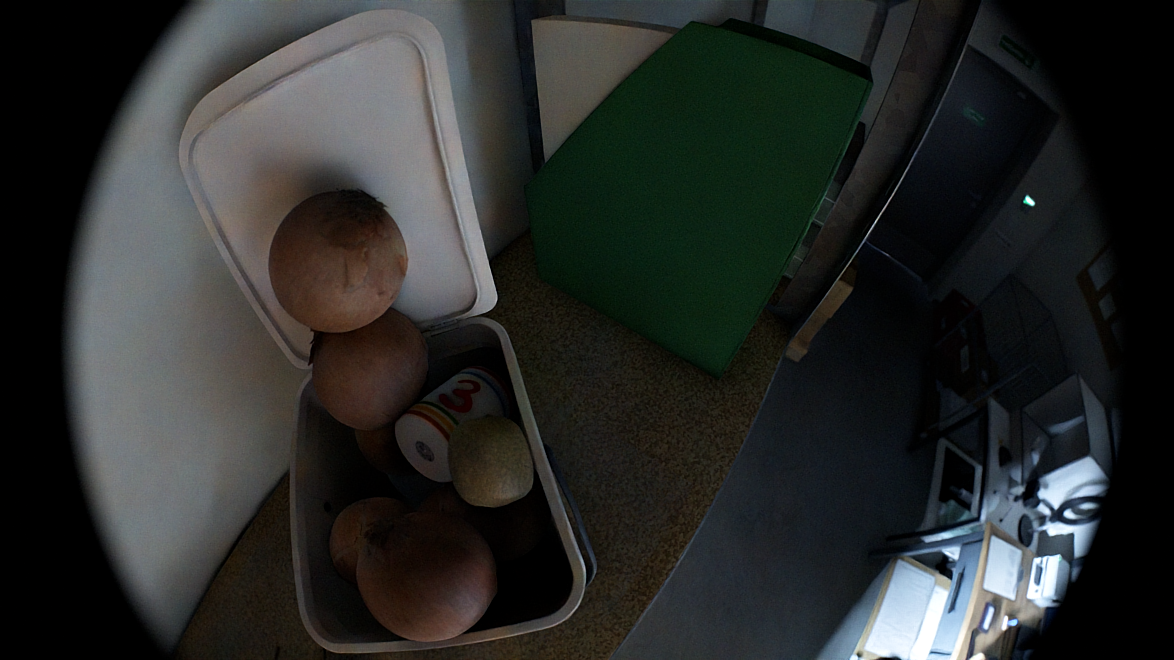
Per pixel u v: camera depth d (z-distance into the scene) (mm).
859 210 262
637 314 375
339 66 118
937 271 2316
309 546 161
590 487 314
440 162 172
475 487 158
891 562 1219
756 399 358
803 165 164
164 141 93
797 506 1597
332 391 153
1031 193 1137
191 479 190
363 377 157
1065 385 688
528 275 450
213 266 169
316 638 121
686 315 327
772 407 1904
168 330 147
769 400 1928
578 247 350
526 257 467
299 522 160
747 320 282
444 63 138
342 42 110
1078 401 638
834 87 122
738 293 268
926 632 951
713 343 332
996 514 795
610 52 179
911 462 1655
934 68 132
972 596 591
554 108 239
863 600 1270
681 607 1370
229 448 230
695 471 320
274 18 111
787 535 1521
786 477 1686
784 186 181
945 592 1043
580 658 231
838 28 1451
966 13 81
